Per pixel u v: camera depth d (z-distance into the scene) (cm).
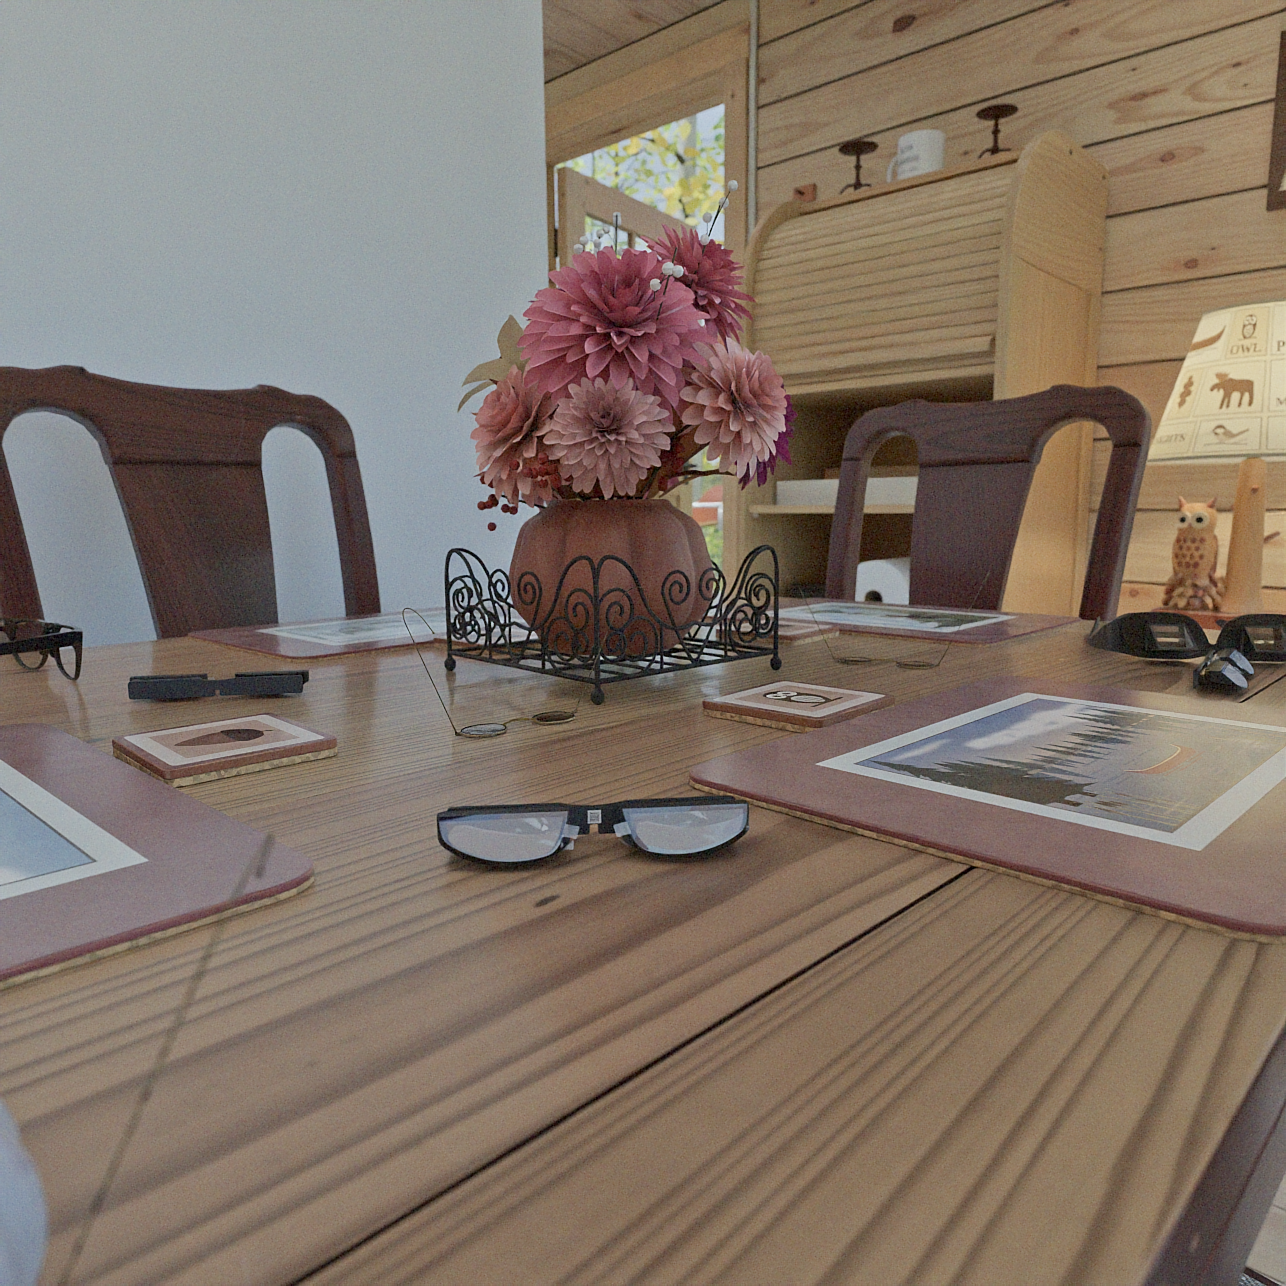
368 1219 16.3
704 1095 19.5
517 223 148.5
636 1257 15.4
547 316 57.8
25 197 100.9
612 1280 14.9
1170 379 187.3
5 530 86.8
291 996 23.7
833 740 46.6
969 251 165.6
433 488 141.8
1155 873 29.6
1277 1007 22.7
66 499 106.4
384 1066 20.7
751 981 24.2
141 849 32.6
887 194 193.1
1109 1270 15.0
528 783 41.7
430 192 136.6
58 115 102.3
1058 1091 19.5
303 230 123.4
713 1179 17.1
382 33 128.9
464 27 138.2
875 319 178.8
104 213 106.4
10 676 70.3
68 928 26.5
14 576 86.9
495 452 60.9
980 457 124.7
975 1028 21.9
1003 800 37.0
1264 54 171.1
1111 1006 22.8
